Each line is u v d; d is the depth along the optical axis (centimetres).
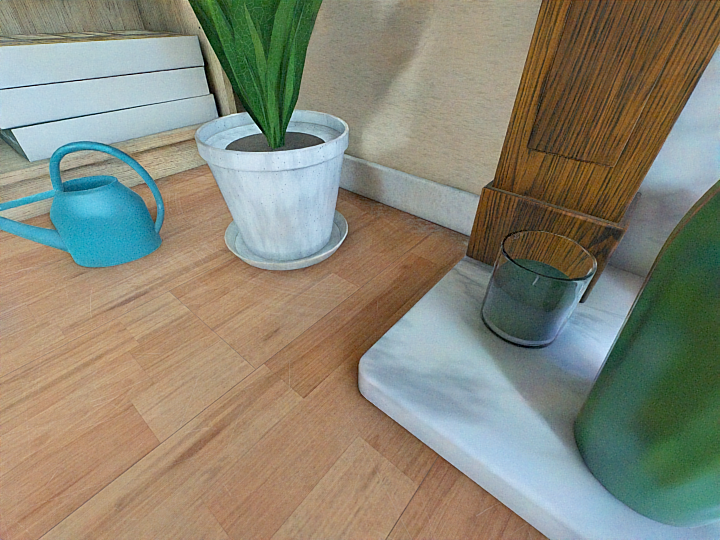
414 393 29.7
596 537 21.8
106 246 48.1
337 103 63.7
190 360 37.1
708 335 15.1
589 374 31.3
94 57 59.9
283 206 43.4
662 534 21.9
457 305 38.4
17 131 55.9
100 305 43.7
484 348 33.6
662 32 25.3
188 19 73.1
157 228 52.8
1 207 43.9
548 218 36.4
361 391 33.1
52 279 47.7
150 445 30.0
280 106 41.8
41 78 56.1
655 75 26.6
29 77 55.0
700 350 15.6
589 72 29.0
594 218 33.9
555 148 33.3
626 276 42.6
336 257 52.2
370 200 67.4
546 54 30.7
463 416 28.0
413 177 59.0
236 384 34.8
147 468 28.5
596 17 27.2
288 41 36.5
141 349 38.2
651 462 19.8
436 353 33.1
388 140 60.2
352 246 54.6
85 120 62.0
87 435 30.6
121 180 69.7
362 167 65.1
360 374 31.8
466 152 52.0
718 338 14.8
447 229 58.9
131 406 32.8
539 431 27.1
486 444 26.3
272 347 38.6
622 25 26.5
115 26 82.1
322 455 29.4
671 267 17.1
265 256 50.4
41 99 57.0
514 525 25.5
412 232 58.1
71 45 57.2
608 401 21.9
